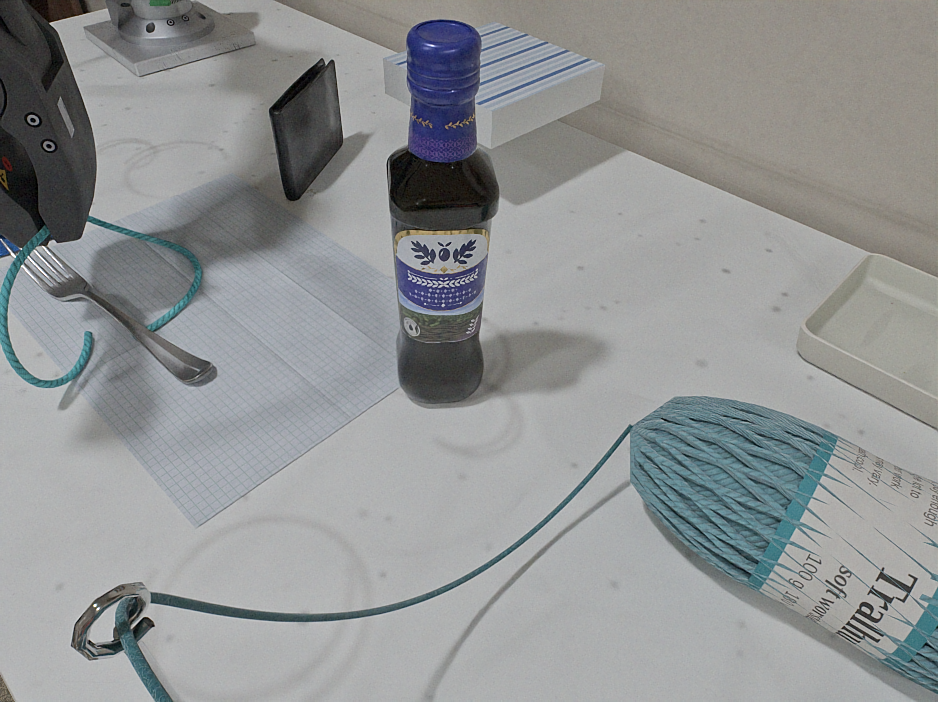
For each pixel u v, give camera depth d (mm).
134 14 798
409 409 428
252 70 783
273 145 661
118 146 656
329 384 441
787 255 546
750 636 329
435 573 350
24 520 369
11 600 338
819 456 305
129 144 659
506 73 566
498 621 333
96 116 699
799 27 521
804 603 302
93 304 493
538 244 552
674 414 339
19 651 320
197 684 311
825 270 532
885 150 521
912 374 450
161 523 369
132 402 428
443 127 309
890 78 496
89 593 341
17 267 394
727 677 316
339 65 795
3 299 384
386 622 332
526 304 500
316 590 343
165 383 440
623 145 684
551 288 513
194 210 579
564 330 481
